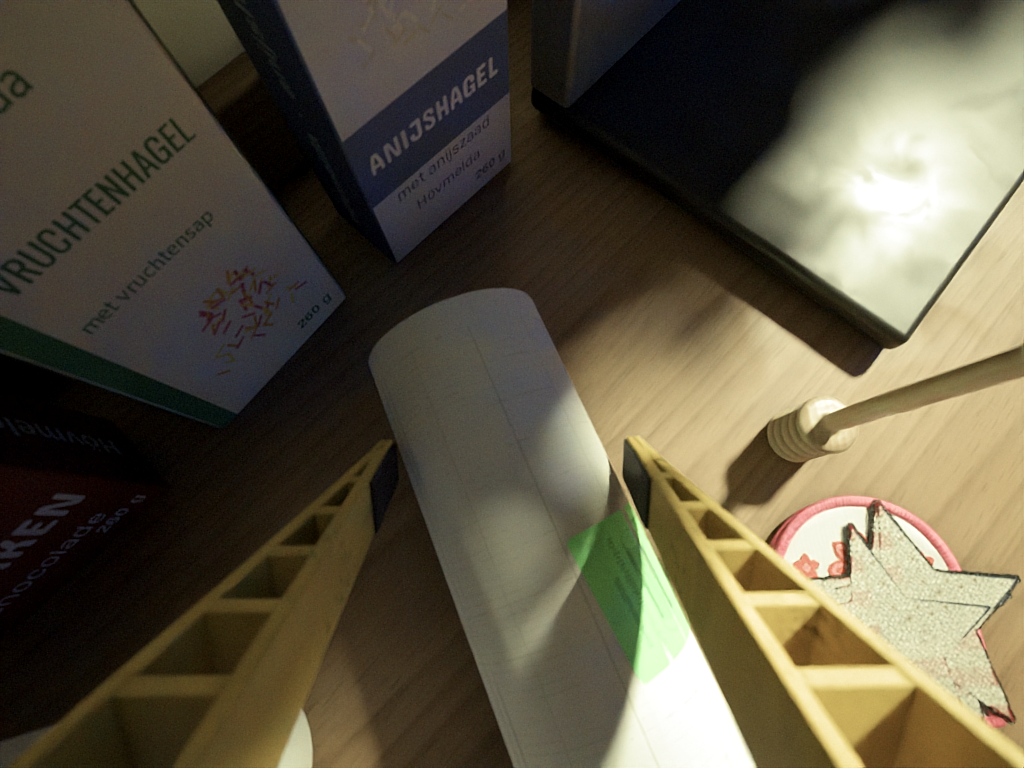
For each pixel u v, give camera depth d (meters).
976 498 0.193
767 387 0.207
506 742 0.139
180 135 0.122
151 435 0.207
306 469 0.202
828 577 0.179
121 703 0.068
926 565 0.179
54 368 0.131
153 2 0.172
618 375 0.210
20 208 0.104
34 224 0.108
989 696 0.167
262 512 0.197
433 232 0.231
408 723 0.176
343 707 0.178
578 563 0.132
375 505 0.132
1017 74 0.227
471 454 0.141
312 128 0.164
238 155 0.138
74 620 0.188
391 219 0.201
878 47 0.234
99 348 0.138
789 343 0.212
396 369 0.156
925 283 0.200
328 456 0.203
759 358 0.210
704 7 0.243
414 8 0.143
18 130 0.096
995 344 0.210
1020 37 0.233
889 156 0.217
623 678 0.124
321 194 0.238
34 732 0.110
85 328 0.131
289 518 0.196
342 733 0.176
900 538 0.182
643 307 0.218
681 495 0.126
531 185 0.237
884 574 0.178
